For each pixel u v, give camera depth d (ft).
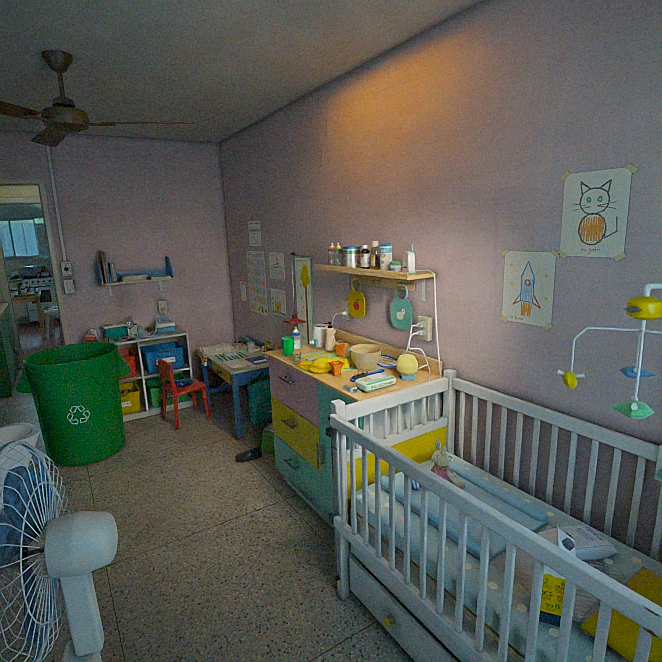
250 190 12.468
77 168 12.062
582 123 4.758
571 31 4.698
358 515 5.945
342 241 8.986
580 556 4.450
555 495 5.709
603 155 4.629
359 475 6.163
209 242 14.360
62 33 5.969
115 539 2.684
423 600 4.559
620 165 4.506
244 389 15.109
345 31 6.326
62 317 12.474
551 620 3.839
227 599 6.443
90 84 8.069
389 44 6.838
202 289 14.496
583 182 4.840
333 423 5.576
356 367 7.600
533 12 5.012
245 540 7.693
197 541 7.701
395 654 5.504
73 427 10.119
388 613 5.529
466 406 6.803
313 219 9.815
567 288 5.184
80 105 9.330
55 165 11.778
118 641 5.791
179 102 9.475
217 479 9.643
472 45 5.762
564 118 4.912
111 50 6.623
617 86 4.412
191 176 13.713
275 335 12.463
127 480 9.703
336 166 8.777
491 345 6.238
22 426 9.560
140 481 9.650
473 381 6.613
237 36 6.354
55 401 9.918
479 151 5.928
